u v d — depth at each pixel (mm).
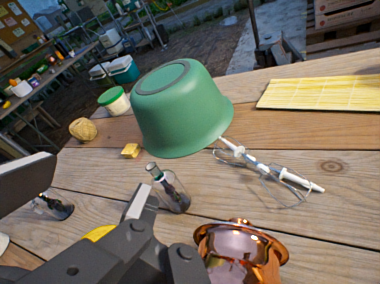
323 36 1917
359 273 240
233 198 368
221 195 381
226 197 374
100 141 706
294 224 301
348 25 1786
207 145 482
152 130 485
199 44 3351
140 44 4352
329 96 432
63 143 2776
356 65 476
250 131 464
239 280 180
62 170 672
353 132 364
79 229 462
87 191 545
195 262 68
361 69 461
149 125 480
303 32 2289
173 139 480
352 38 1630
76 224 477
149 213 96
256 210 337
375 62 459
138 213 86
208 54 2926
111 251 61
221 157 444
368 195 290
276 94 504
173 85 441
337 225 280
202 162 456
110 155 621
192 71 455
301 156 372
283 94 494
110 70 3342
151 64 3607
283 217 314
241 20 3354
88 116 3090
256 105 517
